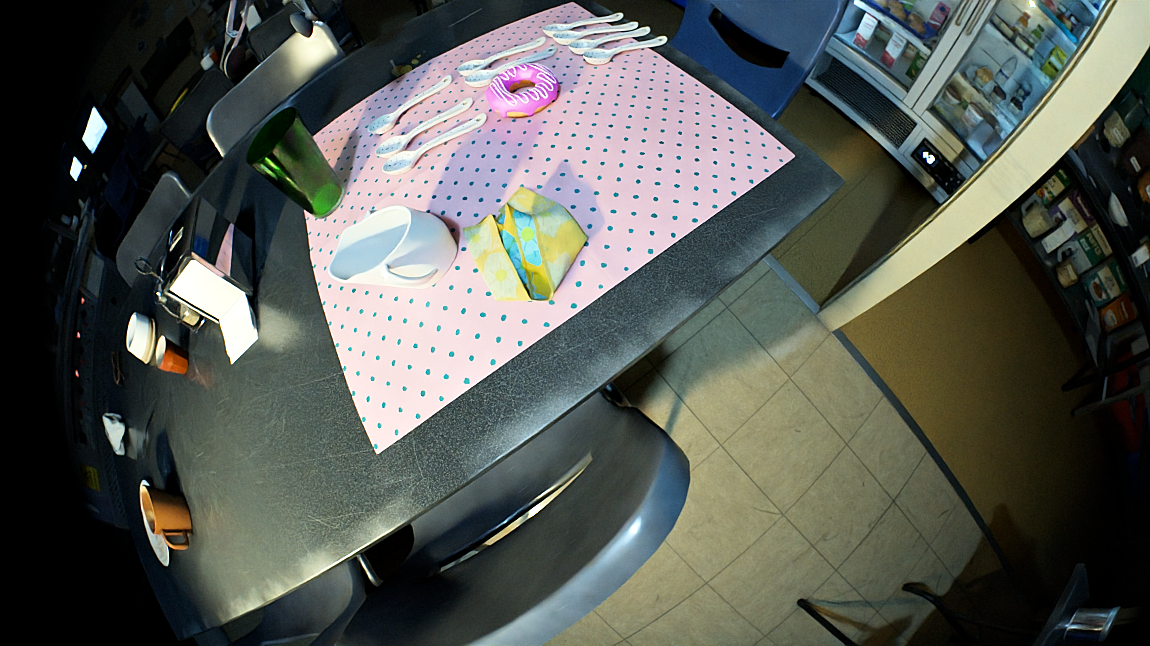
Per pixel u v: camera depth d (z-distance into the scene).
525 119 0.464
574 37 0.546
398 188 0.407
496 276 0.353
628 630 0.730
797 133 1.527
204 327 0.297
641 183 0.425
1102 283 0.833
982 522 0.815
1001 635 0.502
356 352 0.320
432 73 0.513
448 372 0.322
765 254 0.406
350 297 0.345
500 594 0.224
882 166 1.496
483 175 0.421
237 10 1.822
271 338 0.312
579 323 0.353
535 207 0.399
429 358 0.326
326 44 0.602
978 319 1.188
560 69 0.515
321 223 0.383
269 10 0.929
